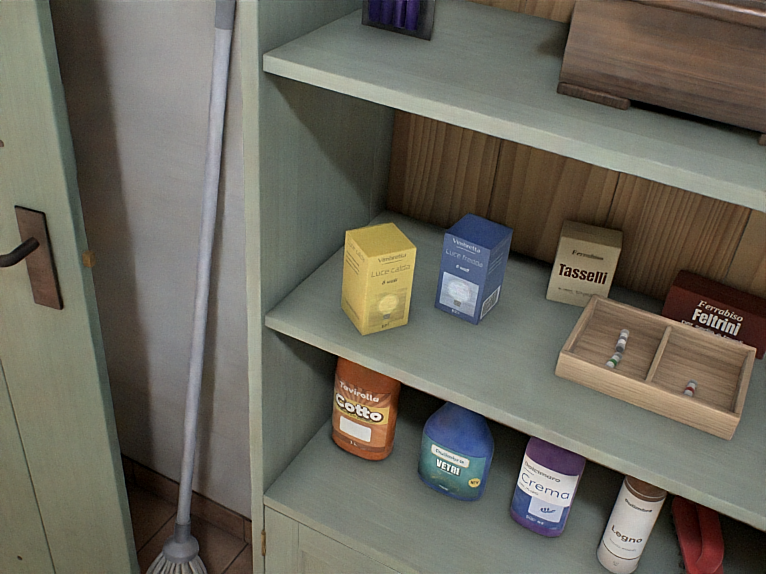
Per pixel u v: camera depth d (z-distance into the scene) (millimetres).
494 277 1003
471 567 1116
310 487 1208
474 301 1001
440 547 1139
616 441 871
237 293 1512
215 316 1576
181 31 1269
